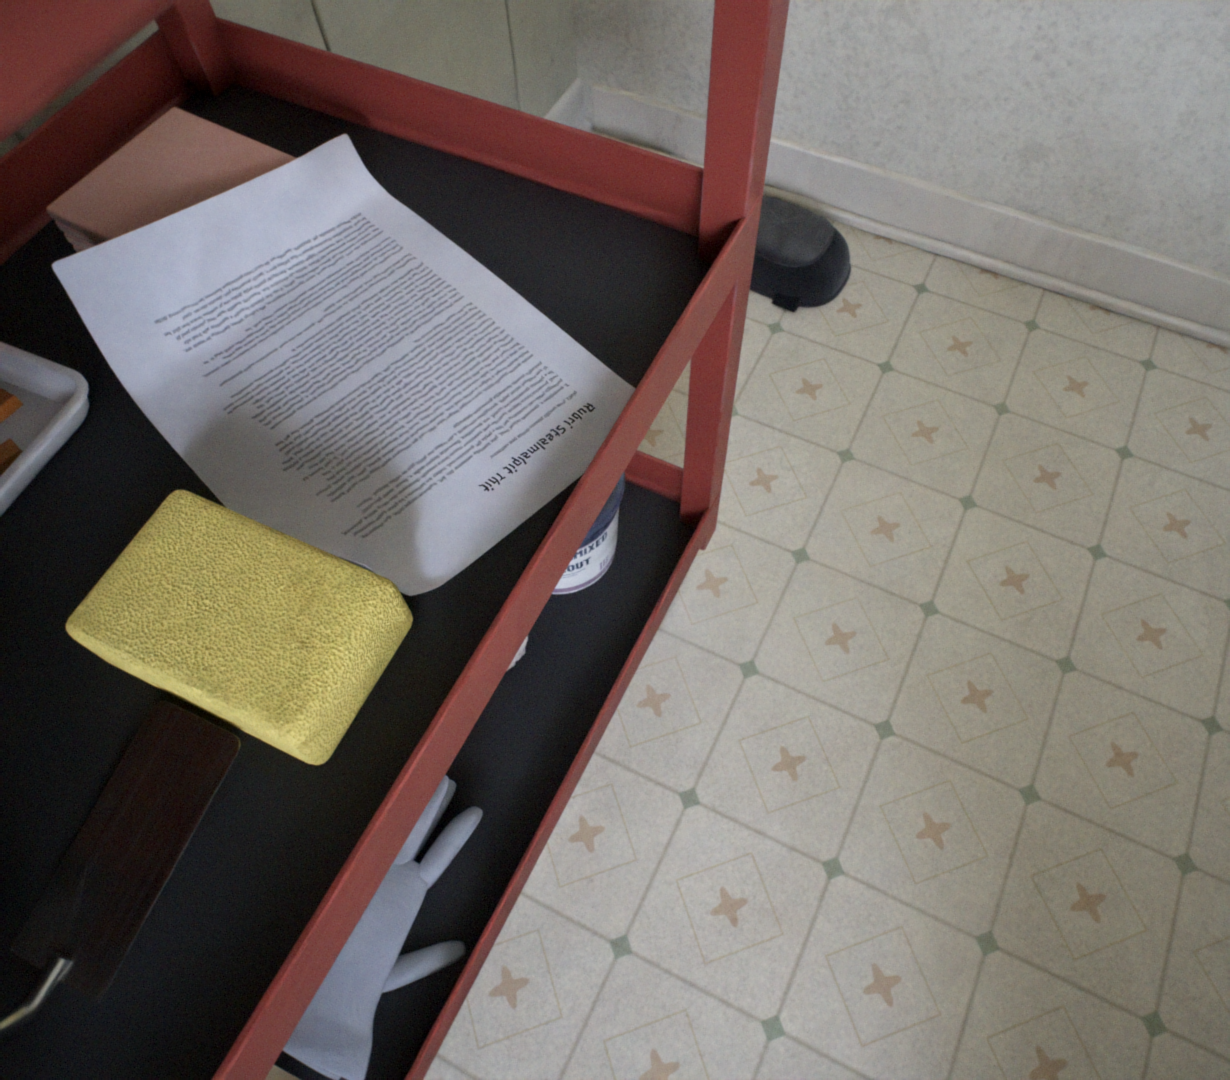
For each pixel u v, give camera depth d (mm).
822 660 959
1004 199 1157
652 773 904
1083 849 860
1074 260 1166
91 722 420
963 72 1050
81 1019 360
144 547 416
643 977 814
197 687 383
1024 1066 774
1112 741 910
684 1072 777
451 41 1004
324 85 621
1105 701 931
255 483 482
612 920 838
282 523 468
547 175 593
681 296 542
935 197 1185
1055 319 1183
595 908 843
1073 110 1027
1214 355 1149
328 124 626
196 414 505
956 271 1227
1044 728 918
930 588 997
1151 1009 793
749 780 899
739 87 446
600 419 498
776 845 868
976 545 1022
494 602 446
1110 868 851
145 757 395
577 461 485
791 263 1164
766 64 433
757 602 993
